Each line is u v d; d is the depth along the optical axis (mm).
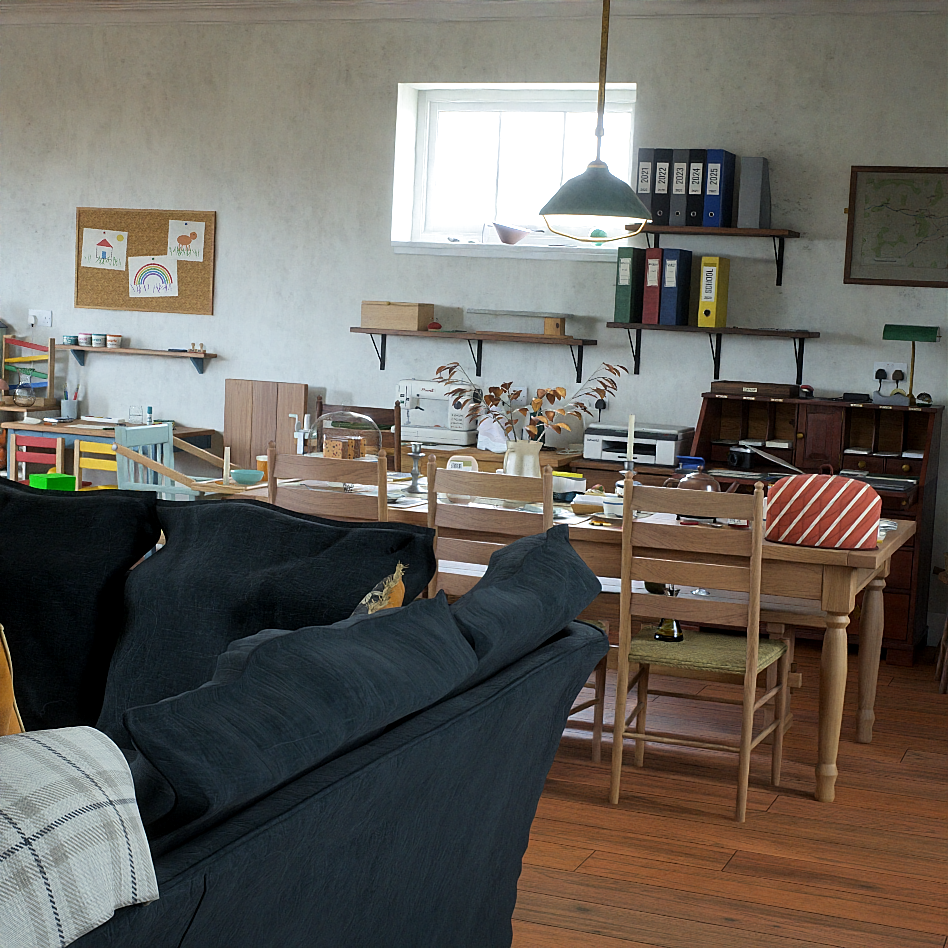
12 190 9163
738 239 7775
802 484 5032
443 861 3044
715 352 7848
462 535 5429
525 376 8194
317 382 8596
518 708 3093
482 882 3363
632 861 4461
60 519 4001
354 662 2438
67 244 9064
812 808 5015
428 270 8333
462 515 5025
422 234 8599
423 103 8543
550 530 3538
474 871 3260
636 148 7913
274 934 2403
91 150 8967
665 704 6232
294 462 5226
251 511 3804
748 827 4801
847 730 5974
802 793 5166
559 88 8226
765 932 3998
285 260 8608
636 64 7883
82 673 3870
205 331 8804
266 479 6121
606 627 5358
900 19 7446
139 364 8961
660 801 5012
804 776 5356
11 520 4015
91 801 1773
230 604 3655
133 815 1833
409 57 8284
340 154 8455
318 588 3657
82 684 3869
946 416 7504
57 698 3842
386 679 2465
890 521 5496
